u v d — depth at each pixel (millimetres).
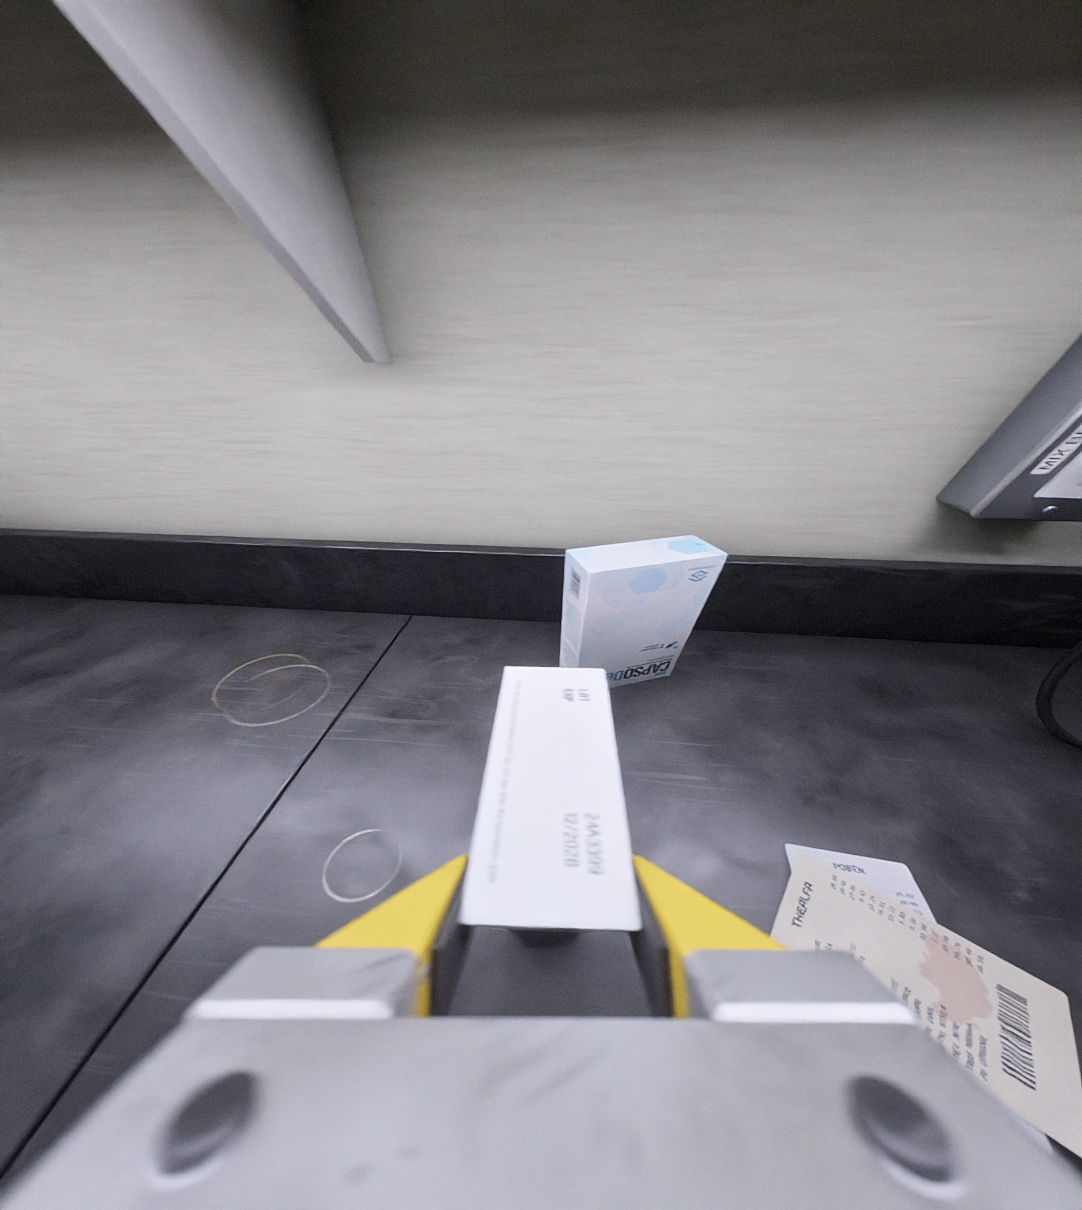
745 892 188
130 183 184
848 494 273
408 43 148
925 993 157
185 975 163
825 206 171
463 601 374
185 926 178
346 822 217
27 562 387
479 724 275
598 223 181
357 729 272
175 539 347
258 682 312
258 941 172
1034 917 179
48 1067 141
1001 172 159
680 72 148
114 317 229
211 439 284
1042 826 214
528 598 362
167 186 184
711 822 216
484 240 189
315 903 184
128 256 206
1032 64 140
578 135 162
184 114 108
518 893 78
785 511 288
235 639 361
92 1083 138
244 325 226
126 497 334
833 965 51
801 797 229
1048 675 252
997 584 301
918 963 165
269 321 223
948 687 306
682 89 151
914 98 148
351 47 150
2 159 182
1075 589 298
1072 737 255
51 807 224
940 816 219
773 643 354
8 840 209
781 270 188
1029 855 202
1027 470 216
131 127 171
